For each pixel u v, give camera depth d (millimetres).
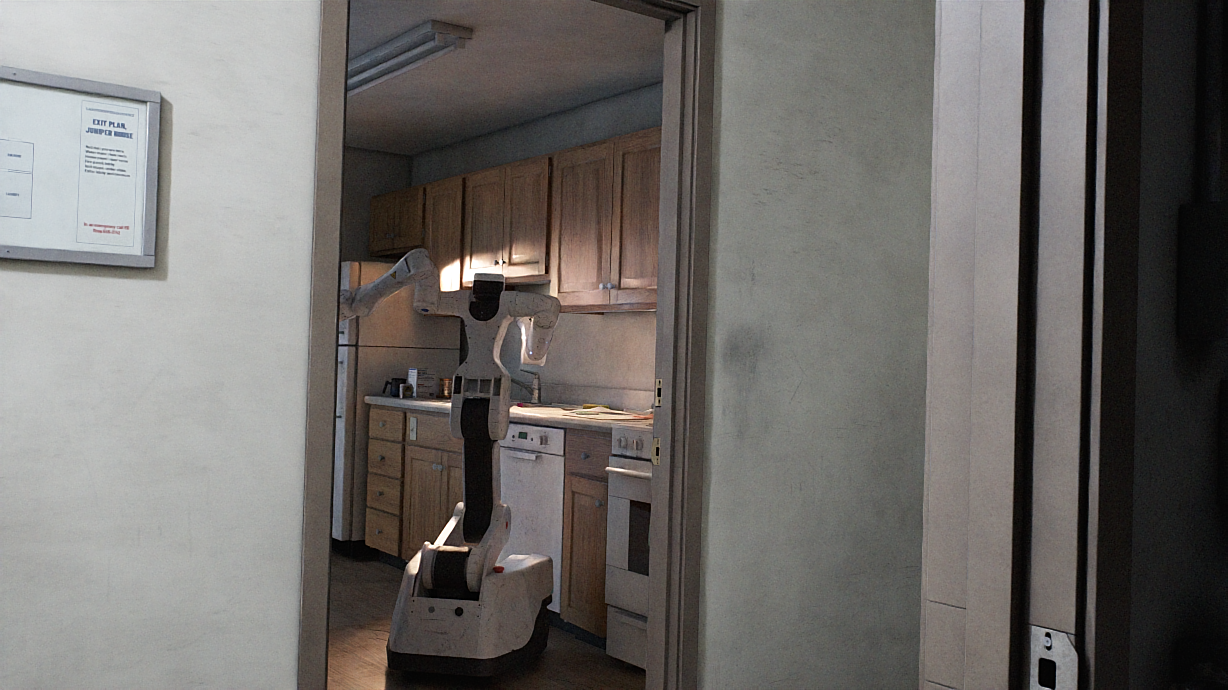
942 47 954
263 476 2104
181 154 2008
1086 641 838
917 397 3318
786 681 2980
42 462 1871
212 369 2044
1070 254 851
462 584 3800
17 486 1848
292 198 2136
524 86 5120
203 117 2032
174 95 2000
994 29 896
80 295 1906
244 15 2077
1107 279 840
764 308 2921
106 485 1934
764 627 2928
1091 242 846
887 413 3233
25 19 1852
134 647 1963
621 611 3994
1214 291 906
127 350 1954
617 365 5170
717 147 2815
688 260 2757
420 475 5406
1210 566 973
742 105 2868
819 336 3052
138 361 1965
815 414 3044
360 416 5954
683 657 2739
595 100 5356
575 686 3803
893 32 3241
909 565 3299
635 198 4570
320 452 2161
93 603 1921
